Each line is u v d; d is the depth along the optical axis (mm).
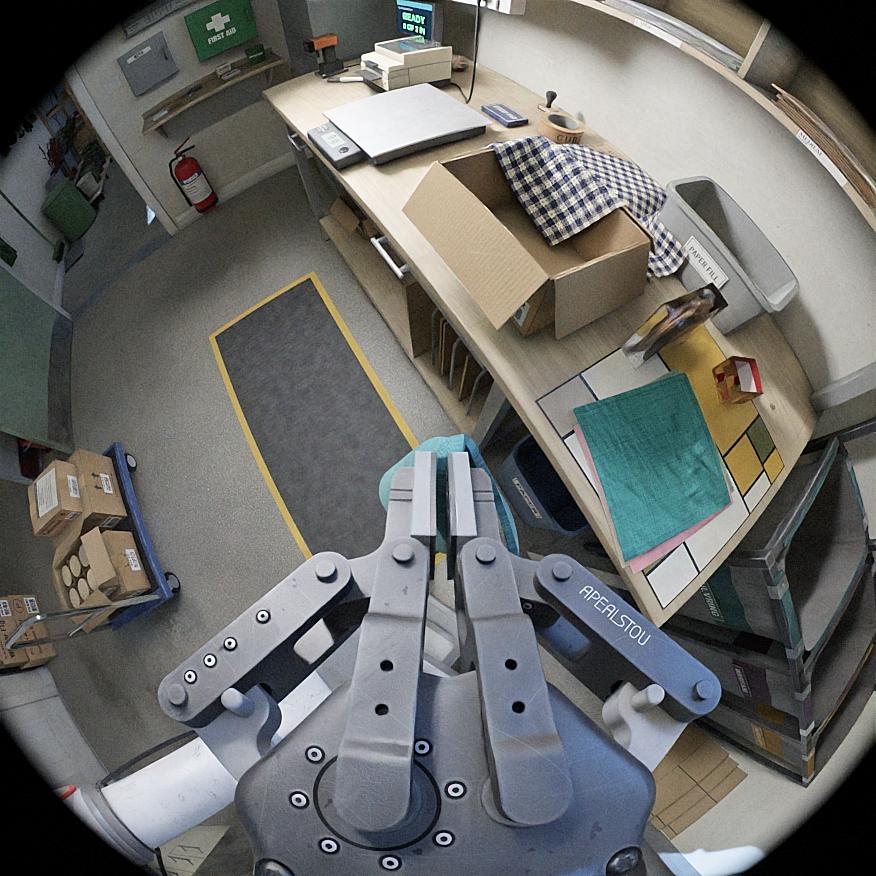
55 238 1507
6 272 787
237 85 1069
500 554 89
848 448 508
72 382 1447
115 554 970
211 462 1380
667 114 507
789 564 700
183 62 727
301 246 1635
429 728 55
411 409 1454
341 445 1409
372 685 57
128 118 798
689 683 57
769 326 586
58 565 815
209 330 1520
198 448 1392
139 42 425
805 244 418
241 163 1572
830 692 396
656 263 583
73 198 1415
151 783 167
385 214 599
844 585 443
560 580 82
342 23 656
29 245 1139
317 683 405
